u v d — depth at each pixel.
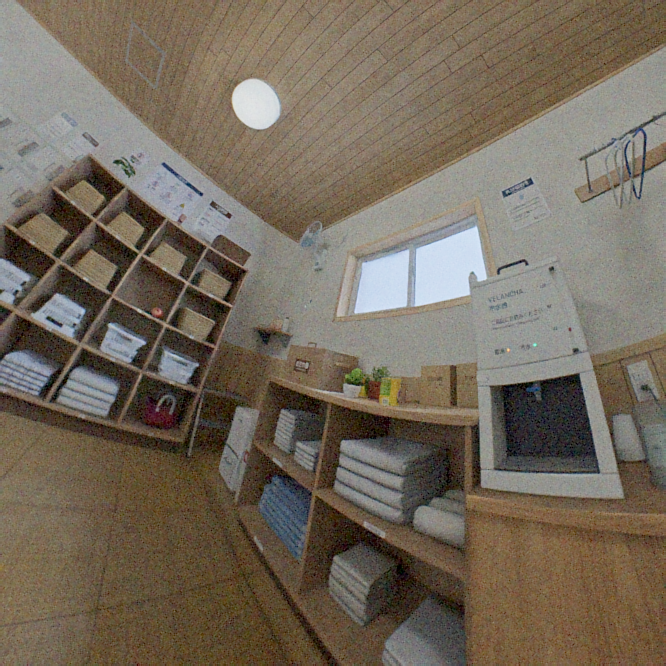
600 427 0.241
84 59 1.295
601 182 0.880
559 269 0.531
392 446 0.580
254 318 2.036
